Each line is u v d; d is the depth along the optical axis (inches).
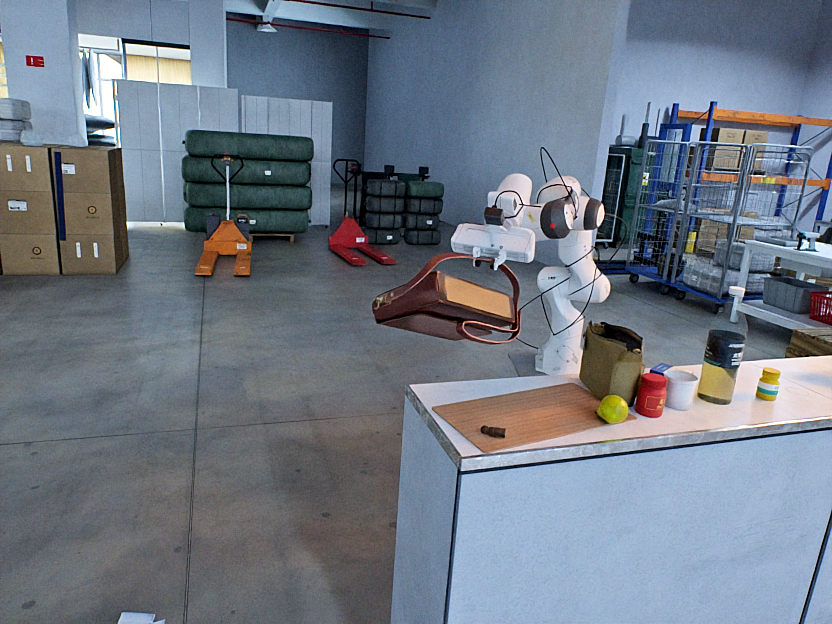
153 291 222.37
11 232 227.49
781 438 61.94
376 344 181.46
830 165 409.40
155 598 79.33
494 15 373.69
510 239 55.75
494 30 374.19
